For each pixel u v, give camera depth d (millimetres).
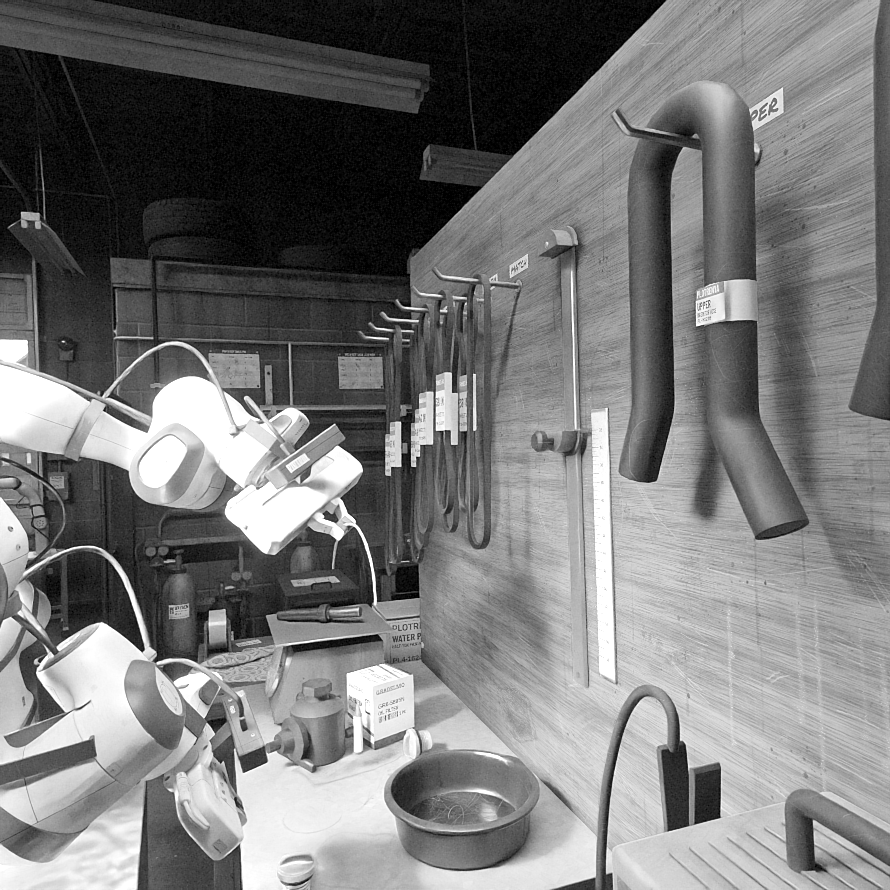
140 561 3895
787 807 423
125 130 6302
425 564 1758
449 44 5132
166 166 7026
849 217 575
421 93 2962
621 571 907
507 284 1168
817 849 442
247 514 829
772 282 653
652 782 857
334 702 1264
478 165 3731
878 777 566
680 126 630
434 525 1677
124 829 1052
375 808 1082
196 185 7123
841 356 585
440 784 1109
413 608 1971
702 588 758
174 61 2684
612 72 899
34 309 6500
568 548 1041
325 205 7432
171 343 932
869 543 565
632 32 4912
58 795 592
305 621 1575
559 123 1034
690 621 778
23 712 1005
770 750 673
